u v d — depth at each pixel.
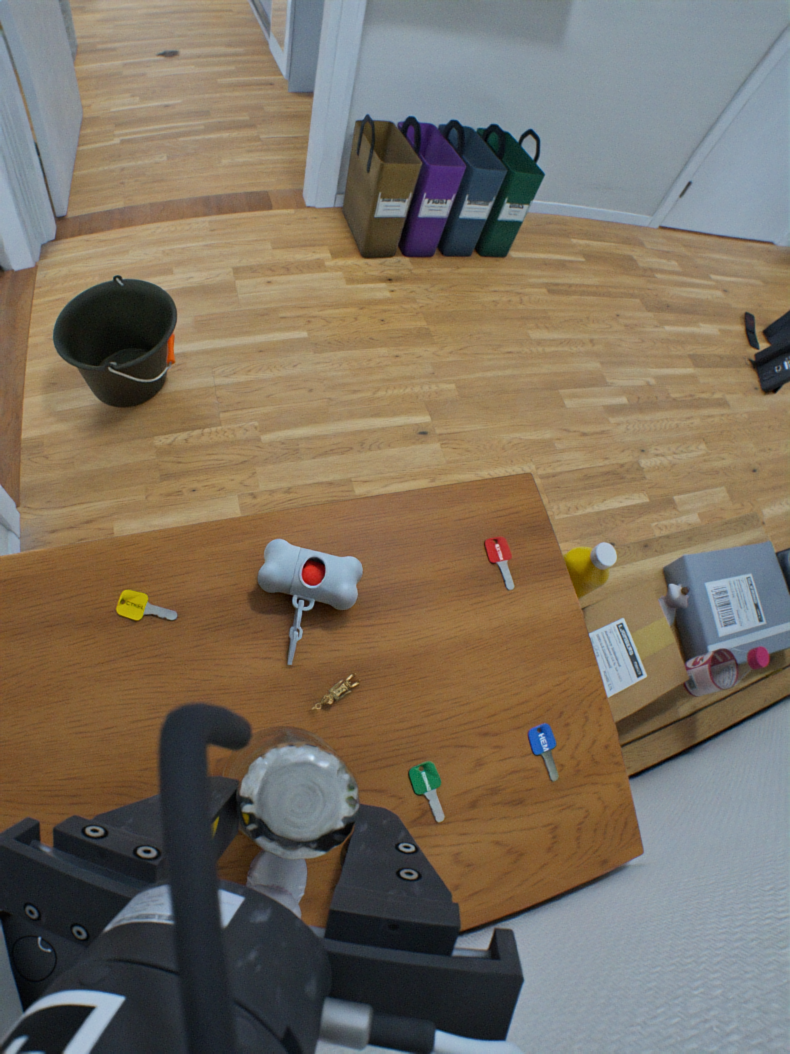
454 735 0.450
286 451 1.487
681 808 0.540
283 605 0.482
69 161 1.856
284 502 1.429
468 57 1.391
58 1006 0.071
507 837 0.417
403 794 0.428
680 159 1.823
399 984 0.110
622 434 1.629
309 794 0.188
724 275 2.127
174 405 1.514
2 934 0.227
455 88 1.499
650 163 1.839
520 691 0.469
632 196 2.012
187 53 2.525
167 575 0.483
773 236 2.306
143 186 1.914
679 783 0.653
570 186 1.952
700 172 1.893
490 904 0.393
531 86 1.502
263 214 1.876
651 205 2.066
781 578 0.877
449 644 0.481
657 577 0.928
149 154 2.017
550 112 1.605
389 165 1.453
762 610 0.845
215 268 1.740
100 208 1.846
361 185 1.649
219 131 2.123
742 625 0.829
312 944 0.110
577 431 1.611
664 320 1.896
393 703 0.457
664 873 0.381
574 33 1.338
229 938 0.097
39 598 0.463
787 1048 0.187
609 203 2.050
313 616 0.480
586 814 0.428
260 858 0.358
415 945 0.120
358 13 1.215
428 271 1.823
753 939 0.252
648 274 2.010
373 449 1.513
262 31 2.736
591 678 0.478
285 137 2.131
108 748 0.421
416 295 1.766
